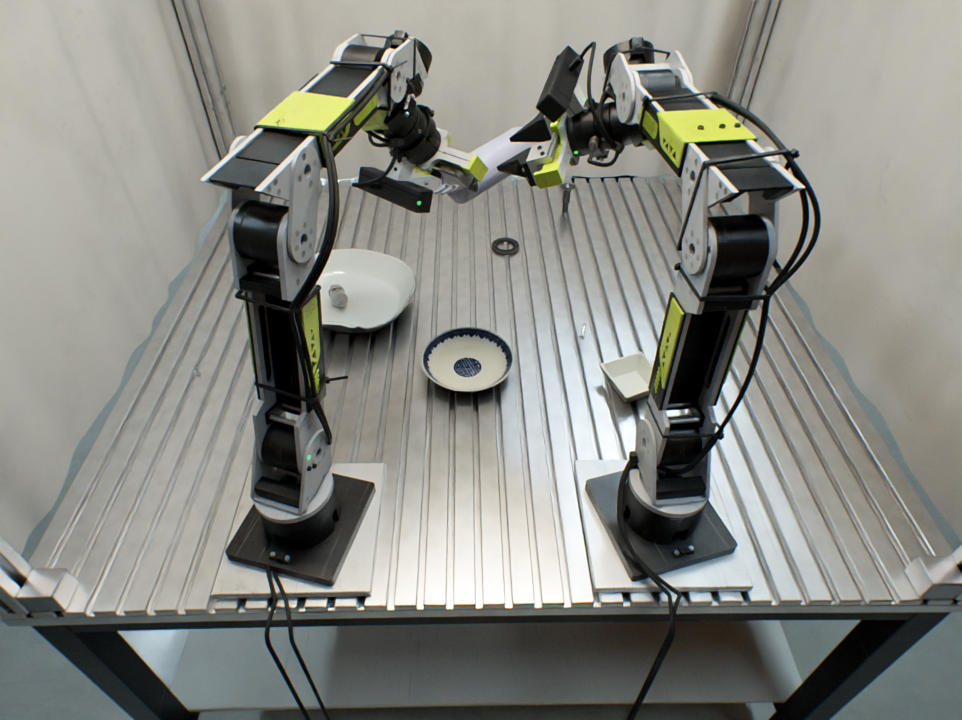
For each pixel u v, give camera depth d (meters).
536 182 0.814
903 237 0.903
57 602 0.729
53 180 0.869
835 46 1.057
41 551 0.799
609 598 0.750
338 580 0.756
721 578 0.757
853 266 1.002
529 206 1.417
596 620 0.801
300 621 0.791
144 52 1.120
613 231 1.339
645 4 1.264
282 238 0.572
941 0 0.826
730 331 0.629
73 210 0.907
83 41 0.943
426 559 0.787
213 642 1.203
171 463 0.898
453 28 1.289
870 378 0.971
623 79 0.716
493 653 1.185
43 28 0.847
